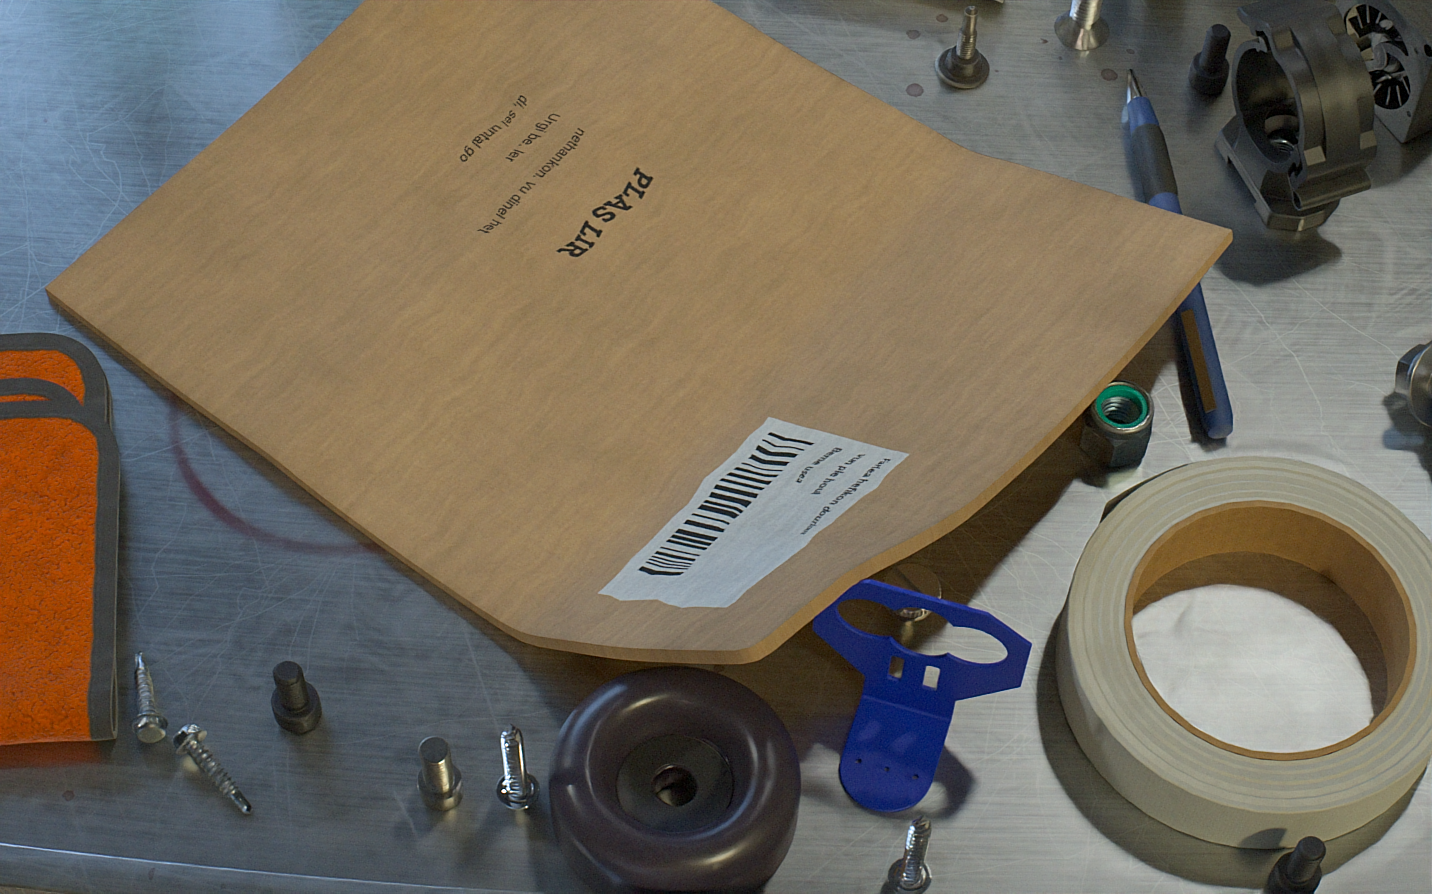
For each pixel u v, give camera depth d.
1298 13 0.728
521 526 0.653
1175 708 0.633
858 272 0.722
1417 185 0.766
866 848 0.599
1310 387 0.709
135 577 0.636
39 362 0.677
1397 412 0.704
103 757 0.598
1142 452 0.685
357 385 0.679
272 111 0.749
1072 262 0.707
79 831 0.582
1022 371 0.670
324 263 0.710
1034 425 0.647
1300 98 0.713
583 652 0.612
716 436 0.678
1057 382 0.662
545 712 0.620
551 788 0.584
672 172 0.743
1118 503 0.650
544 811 0.600
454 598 0.641
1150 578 0.654
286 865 0.582
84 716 0.593
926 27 0.799
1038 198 0.733
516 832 0.595
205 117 0.751
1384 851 0.605
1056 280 0.701
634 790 0.593
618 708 0.595
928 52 0.791
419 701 0.619
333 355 0.686
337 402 0.675
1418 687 0.614
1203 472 0.658
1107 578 0.633
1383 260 0.744
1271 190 0.749
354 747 0.608
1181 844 0.604
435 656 0.629
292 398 0.674
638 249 0.722
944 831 0.604
